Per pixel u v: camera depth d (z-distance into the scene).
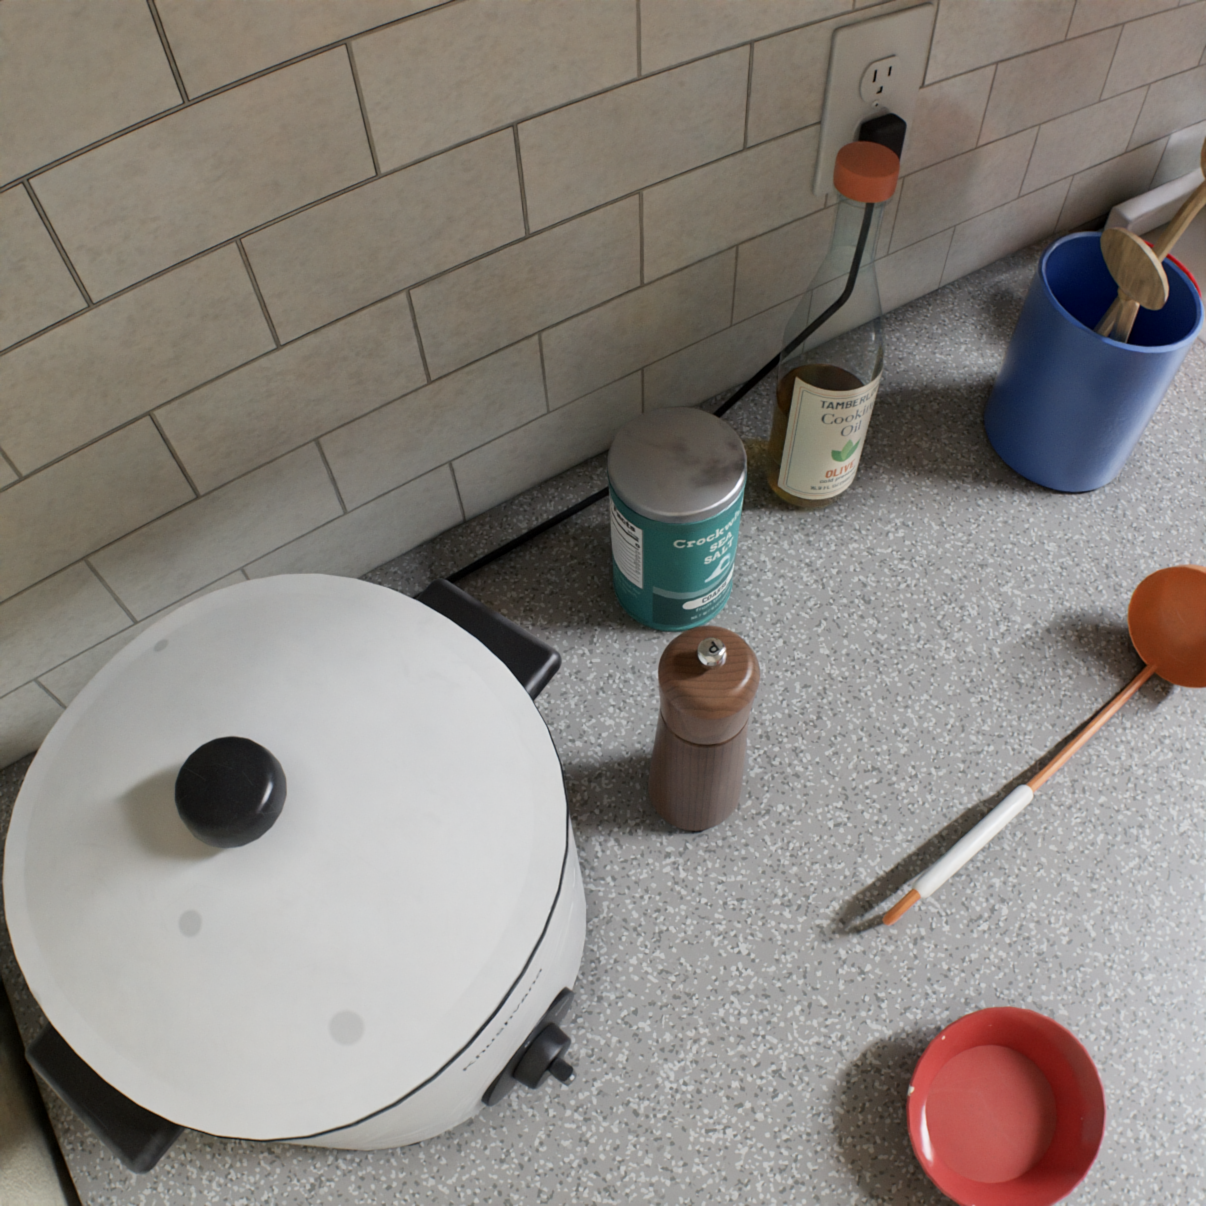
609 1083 0.525
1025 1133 0.490
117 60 0.359
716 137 0.568
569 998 0.498
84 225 0.405
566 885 0.421
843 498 0.714
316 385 0.553
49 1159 0.519
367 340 0.548
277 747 0.400
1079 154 0.783
